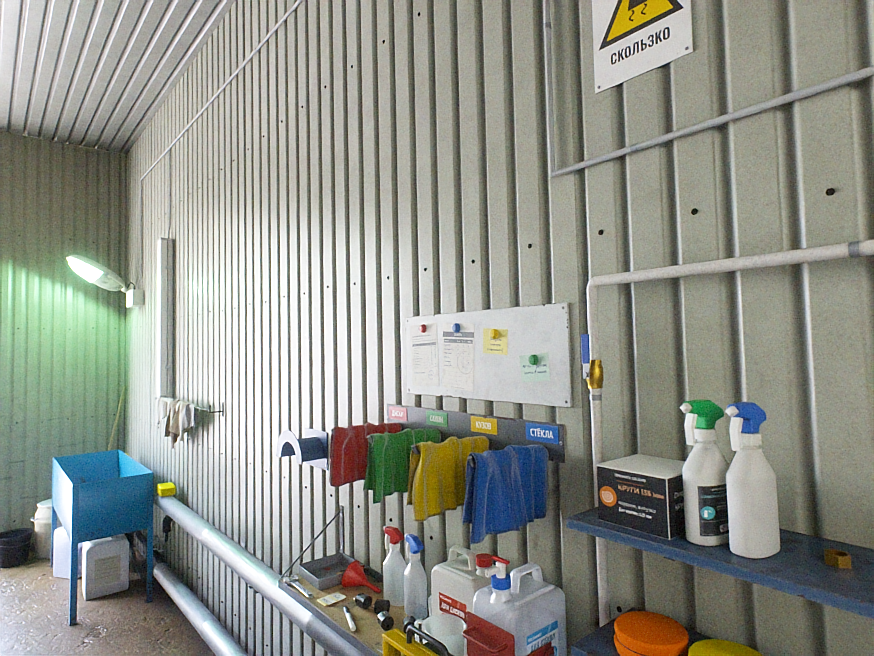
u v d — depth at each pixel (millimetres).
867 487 921
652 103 1227
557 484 1427
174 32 3637
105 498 3899
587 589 1337
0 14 3447
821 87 963
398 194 1978
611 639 1102
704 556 888
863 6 946
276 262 2802
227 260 3370
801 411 1005
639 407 1239
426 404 1835
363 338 2158
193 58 3960
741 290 1076
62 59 3950
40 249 5330
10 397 5126
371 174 2120
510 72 1578
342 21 2315
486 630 1223
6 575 4616
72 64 4015
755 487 877
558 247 1421
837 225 958
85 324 5534
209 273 3636
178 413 3750
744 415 892
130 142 5507
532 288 1486
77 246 5527
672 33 1190
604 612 1245
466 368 1672
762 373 1045
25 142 5302
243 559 2717
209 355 3610
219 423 3451
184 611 3380
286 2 2772
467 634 1217
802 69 1003
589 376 1255
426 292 1844
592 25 1352
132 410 5423
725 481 947
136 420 5287
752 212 1063
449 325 1736
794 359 1011
